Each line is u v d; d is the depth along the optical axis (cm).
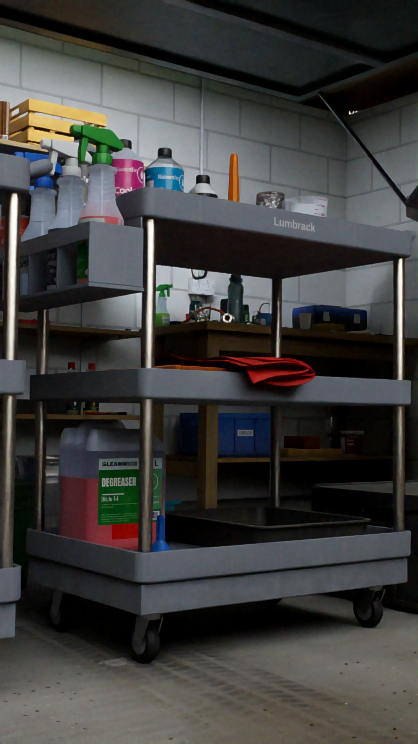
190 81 542.9
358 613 211.2
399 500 208.7
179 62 423.4
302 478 580.3
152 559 170.2
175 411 529.0
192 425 503.5
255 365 179.9
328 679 167.3
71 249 175.7
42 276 184.5
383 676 169.7
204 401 189.3
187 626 208.9
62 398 193.8
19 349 477.0
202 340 478.1
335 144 606.1
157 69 530.2
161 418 513.9
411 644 194.5
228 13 369.7
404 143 572.9
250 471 557.8
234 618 218.0
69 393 191.4
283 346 504.2
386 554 203.7
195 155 543.2
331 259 215.8
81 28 391.6
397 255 209.7
